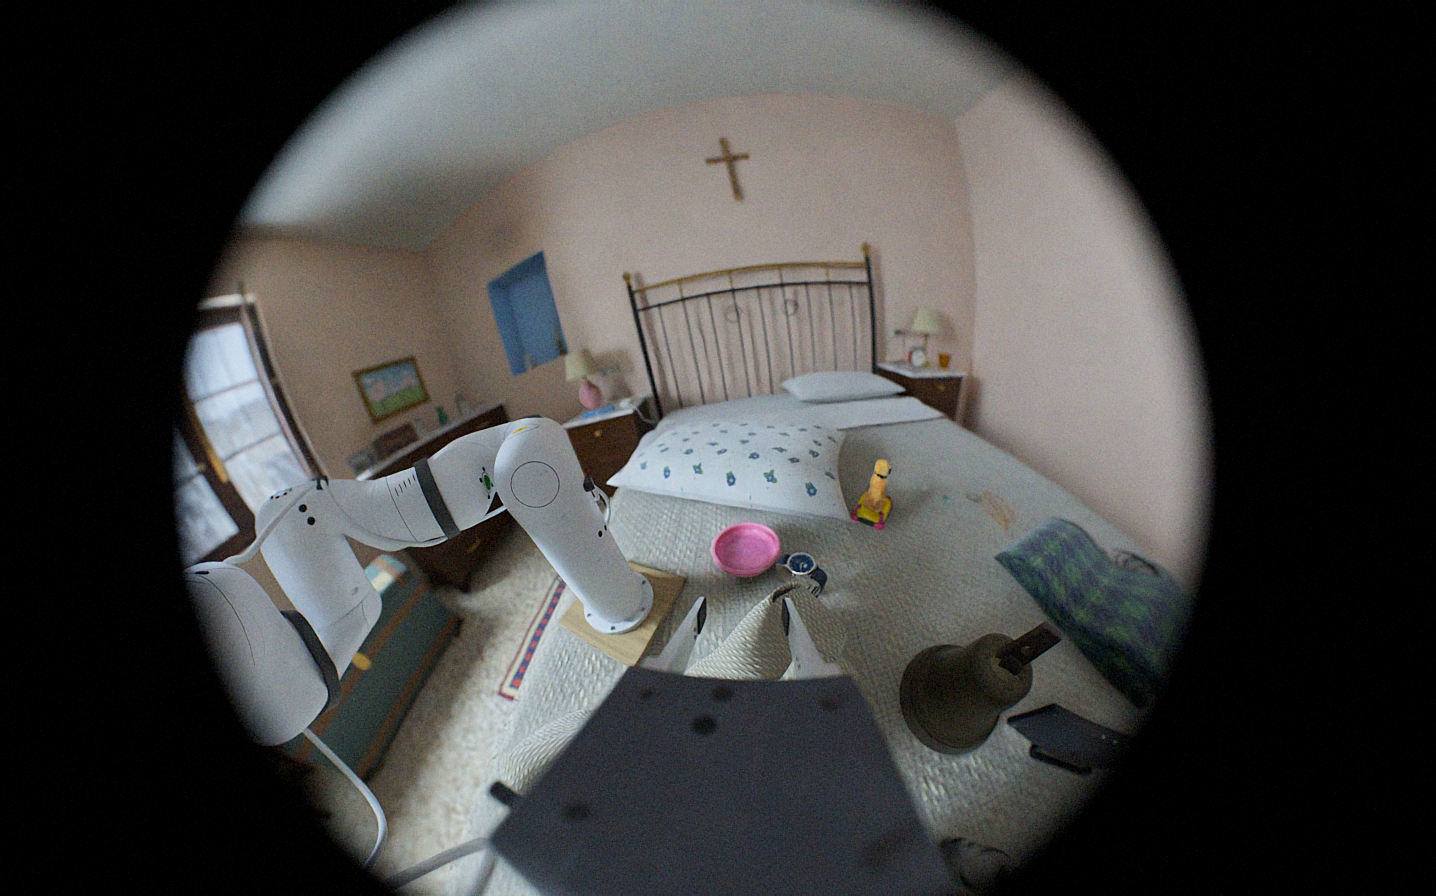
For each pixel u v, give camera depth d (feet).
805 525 1.531
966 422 4.350
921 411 2.553
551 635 1.133
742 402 4.376
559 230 3.335
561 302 4.127
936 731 0.349
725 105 1.881
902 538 1.198
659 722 0.199
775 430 1.981
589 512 0.889
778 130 2.099
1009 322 2.385
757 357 4.522
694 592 1.306
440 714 1.467
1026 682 0.205
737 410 4.011
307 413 1.390
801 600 0.896
